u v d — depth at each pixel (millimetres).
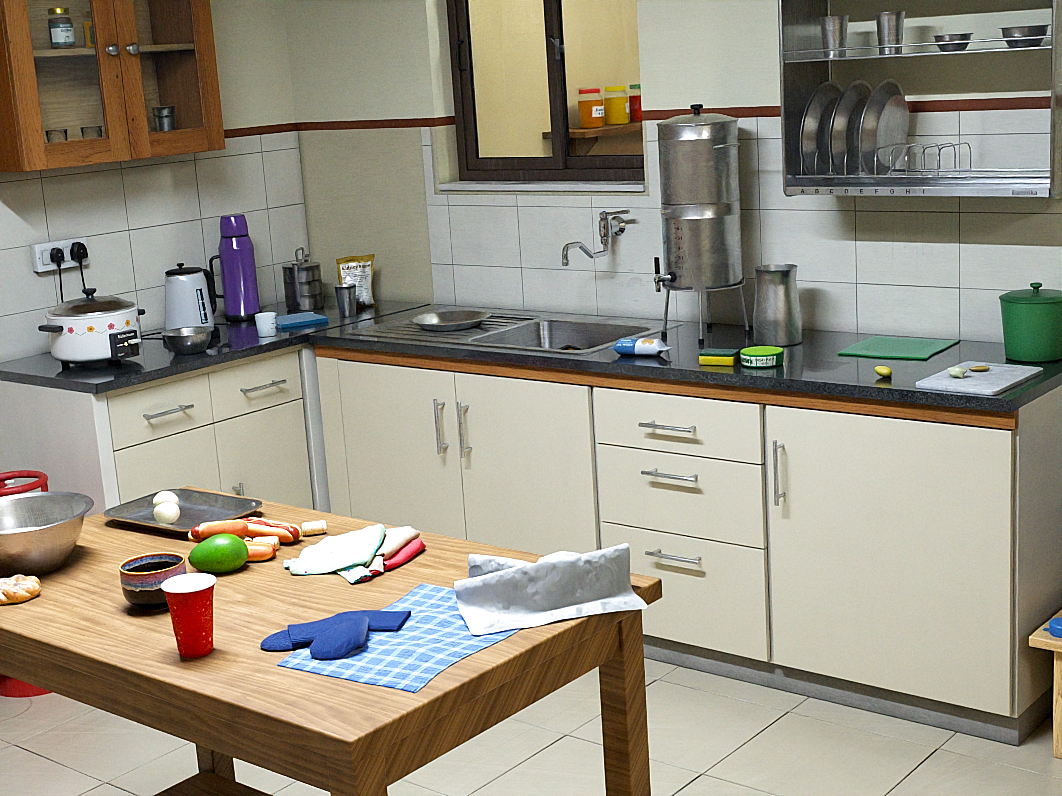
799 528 3851
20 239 4704
